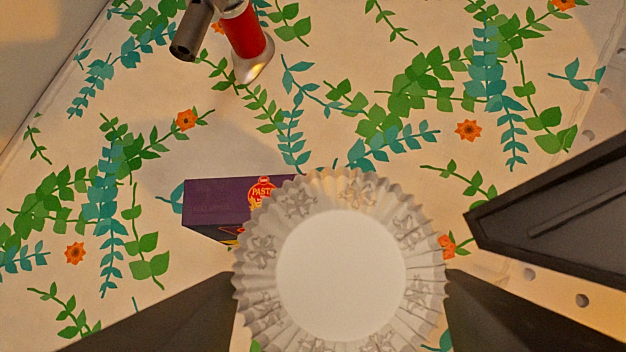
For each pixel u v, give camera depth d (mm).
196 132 515
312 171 165
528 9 503
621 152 109
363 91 502
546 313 110
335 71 513
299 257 179
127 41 562
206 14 384
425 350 421
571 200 119
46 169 527
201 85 531
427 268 161
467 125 475
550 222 116
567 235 118
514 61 488
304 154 490
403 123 485
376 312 172
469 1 515
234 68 525
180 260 476
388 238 178
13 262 500
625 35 480
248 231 161
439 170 466
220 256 471
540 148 459
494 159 462
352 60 514
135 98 538
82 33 571
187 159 507
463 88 487
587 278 108
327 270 177
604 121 458
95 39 570
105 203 505
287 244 180
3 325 482
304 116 503
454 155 468
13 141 545
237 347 444
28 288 490
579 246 116
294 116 504
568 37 488
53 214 510
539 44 490
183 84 534
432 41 507
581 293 417
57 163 528
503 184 454
